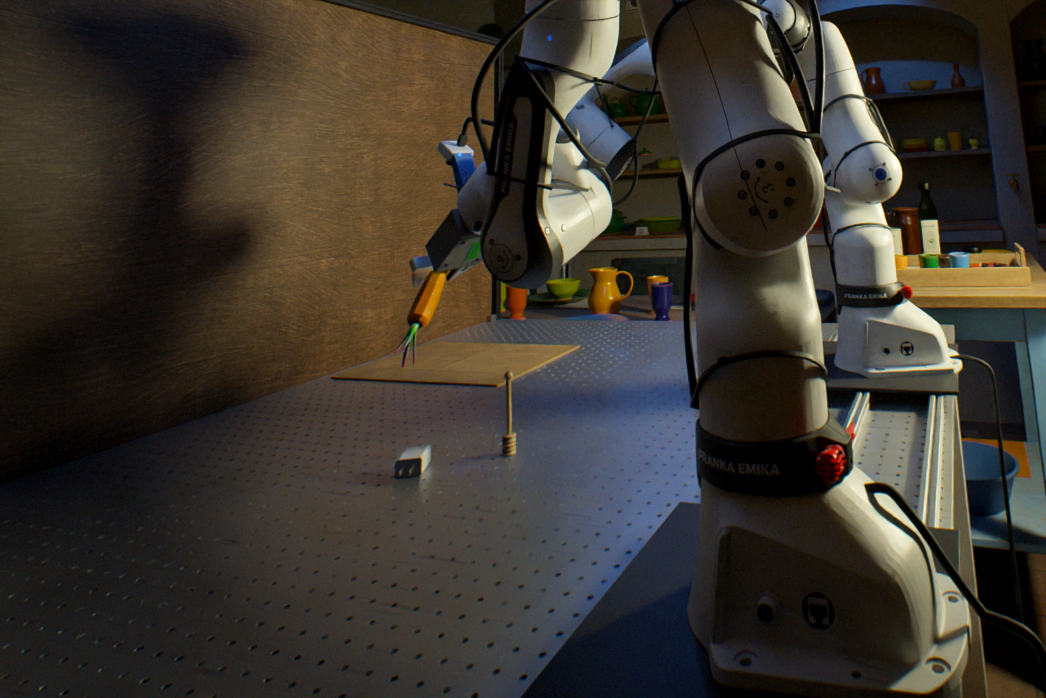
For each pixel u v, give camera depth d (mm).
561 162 823
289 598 632
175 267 1174
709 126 526
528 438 1003
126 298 1101
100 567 706
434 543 717
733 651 476
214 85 1270
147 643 578
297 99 1429
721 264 599
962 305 1684
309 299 1406
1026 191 3303
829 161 1284
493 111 2039
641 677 470
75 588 672
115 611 627
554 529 733
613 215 4150
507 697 494
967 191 3742
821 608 478
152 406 1120
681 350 1469
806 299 579
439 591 631
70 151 1052
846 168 1170
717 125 521
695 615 517
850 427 561
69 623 613
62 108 1048
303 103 1441
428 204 1749
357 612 605
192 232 1206
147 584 669
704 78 556
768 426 517
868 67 4028
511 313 2469
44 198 1016
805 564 480
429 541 725
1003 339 1685
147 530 782
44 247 1010
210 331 1217
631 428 1020
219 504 840
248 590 649
